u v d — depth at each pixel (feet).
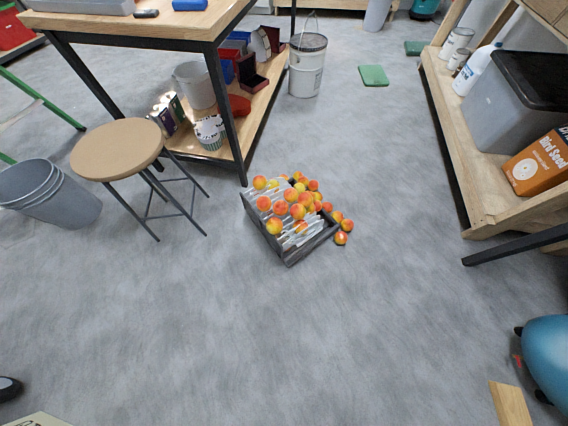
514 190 3.376
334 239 3.661
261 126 5.577
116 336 3.064
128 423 2.564
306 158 4.894
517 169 3.344
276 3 9.546
